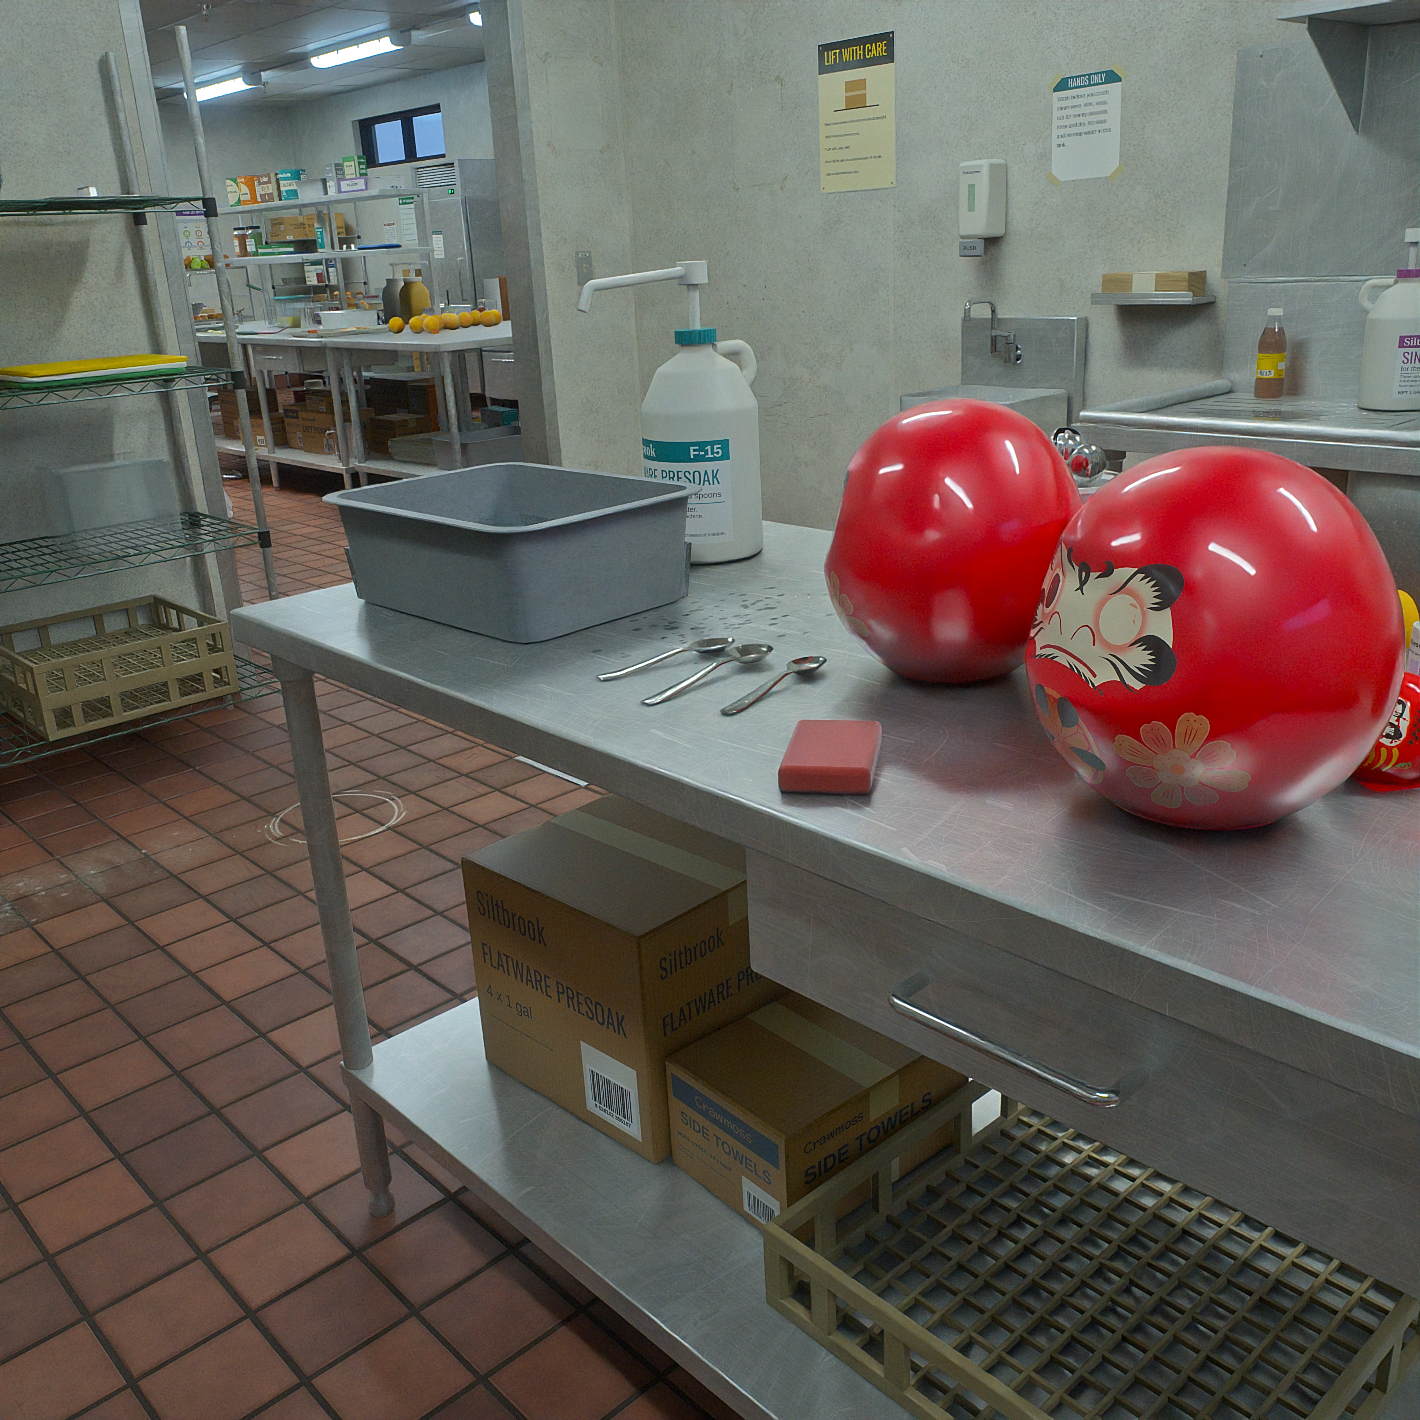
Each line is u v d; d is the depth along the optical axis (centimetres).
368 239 1329.9
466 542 141.6
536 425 478.3
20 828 332.3
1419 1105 66.9
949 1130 160.0
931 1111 151.4
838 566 118.2
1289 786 83.2
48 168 350.1
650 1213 152.5
